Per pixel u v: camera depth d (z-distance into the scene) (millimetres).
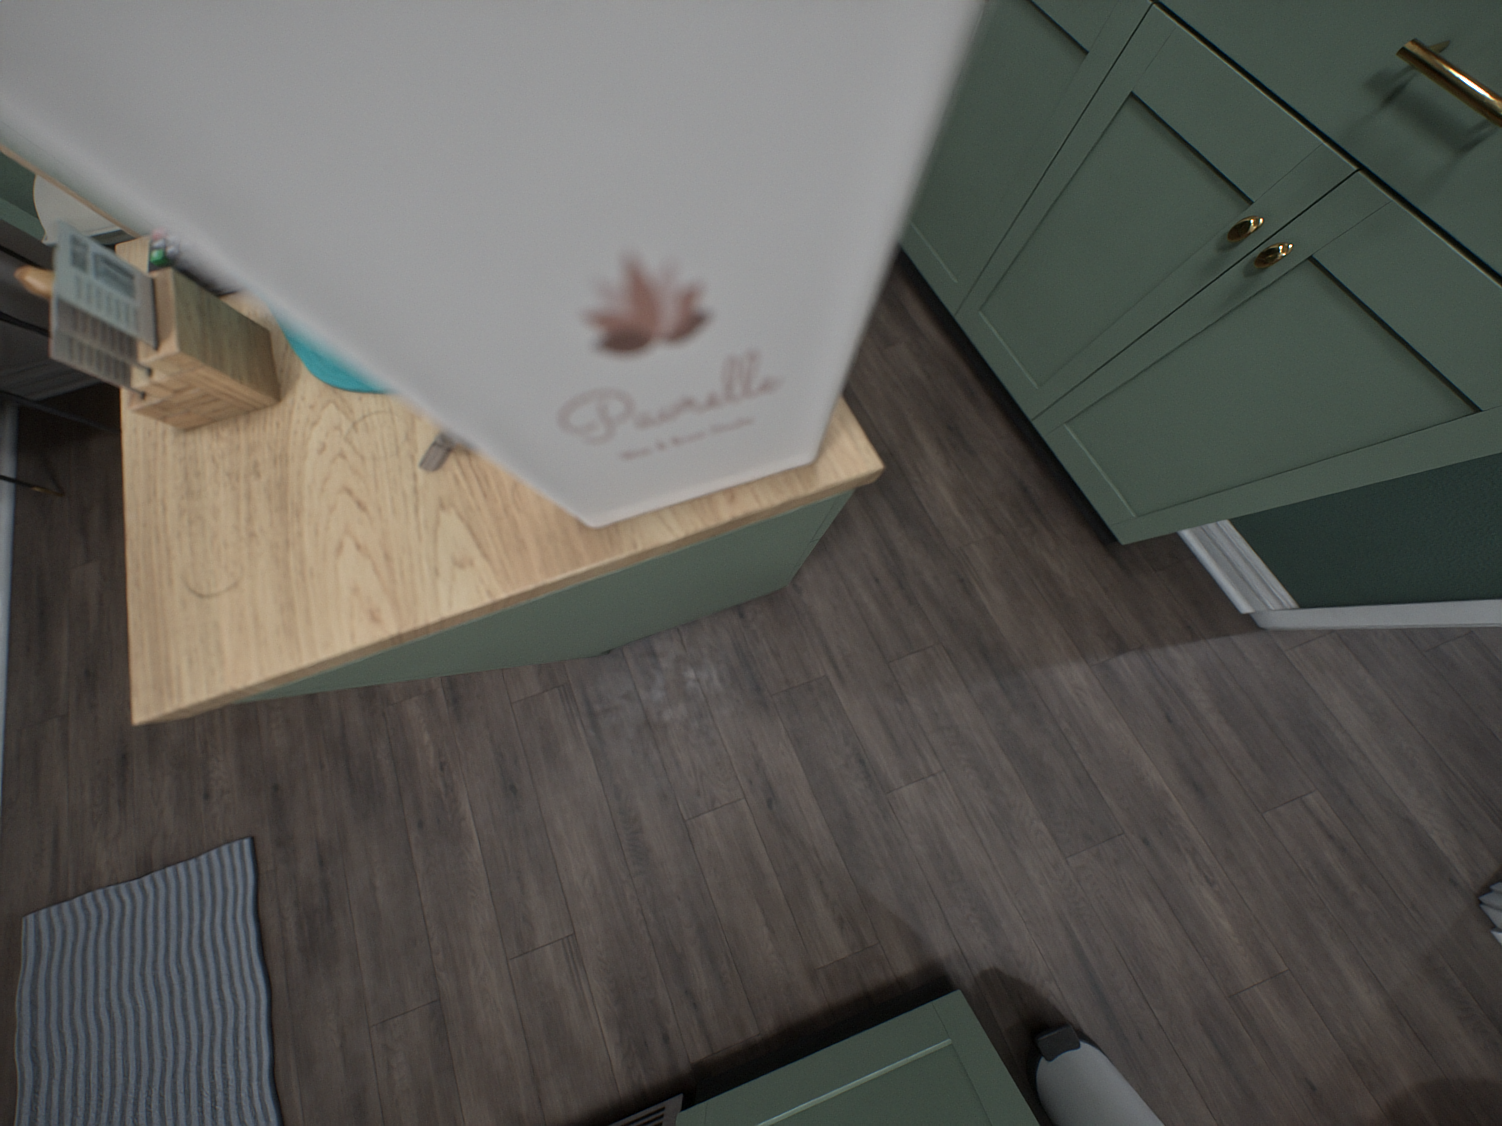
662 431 189
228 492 294
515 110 73
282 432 306
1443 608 712
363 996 832
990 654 979
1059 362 910
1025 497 1083
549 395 144
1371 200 477
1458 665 948
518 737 955
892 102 90
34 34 53
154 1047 813
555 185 86
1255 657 963
